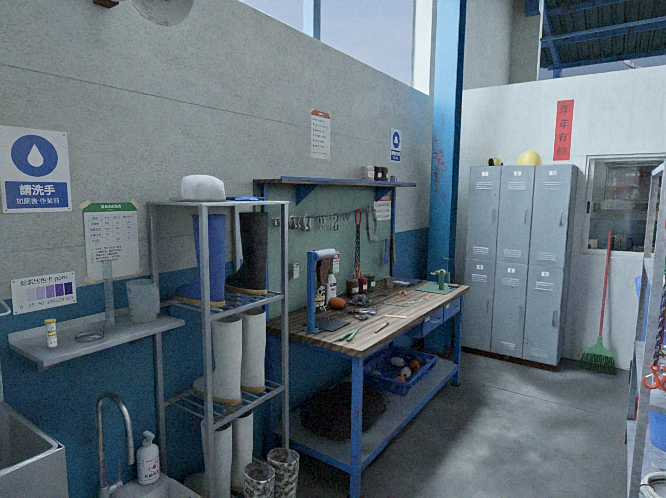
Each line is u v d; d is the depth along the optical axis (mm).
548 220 3594
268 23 2289
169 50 1818
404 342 4145
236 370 1858
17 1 1363
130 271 1748
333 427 2304
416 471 2388
